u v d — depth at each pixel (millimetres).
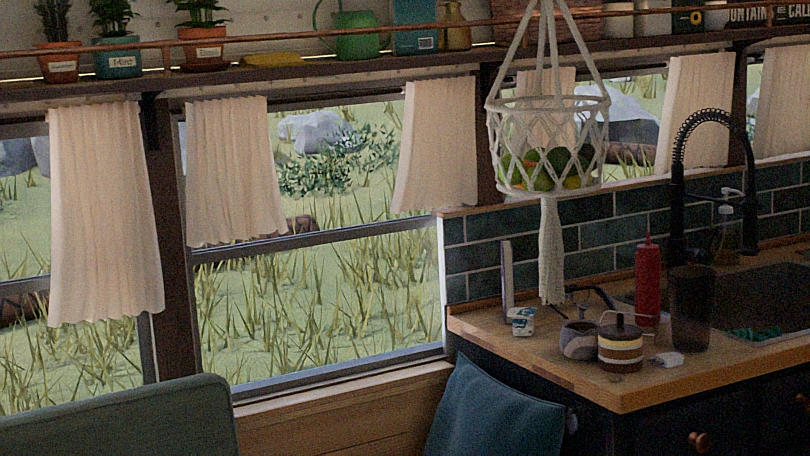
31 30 1926
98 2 1854
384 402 2308
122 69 1884
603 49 2314
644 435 1960
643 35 2409
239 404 2245
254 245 2251
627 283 2610
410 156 2280
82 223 1988
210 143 2068
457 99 2298
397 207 2313
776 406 2117
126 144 1981
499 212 2461
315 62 2106
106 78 1887
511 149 2083
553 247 2205
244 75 1943
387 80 2302
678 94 2607
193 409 1995
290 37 1978
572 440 2073
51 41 1856
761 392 2104
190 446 1991
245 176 2112
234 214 2143
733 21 2607
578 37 2114
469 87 2312
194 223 2092
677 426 1996
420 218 2431
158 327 2132
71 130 1930
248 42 1941
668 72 2677
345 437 2277
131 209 2016
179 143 2110
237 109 2065
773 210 2881
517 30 2110
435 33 2177
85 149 1962
